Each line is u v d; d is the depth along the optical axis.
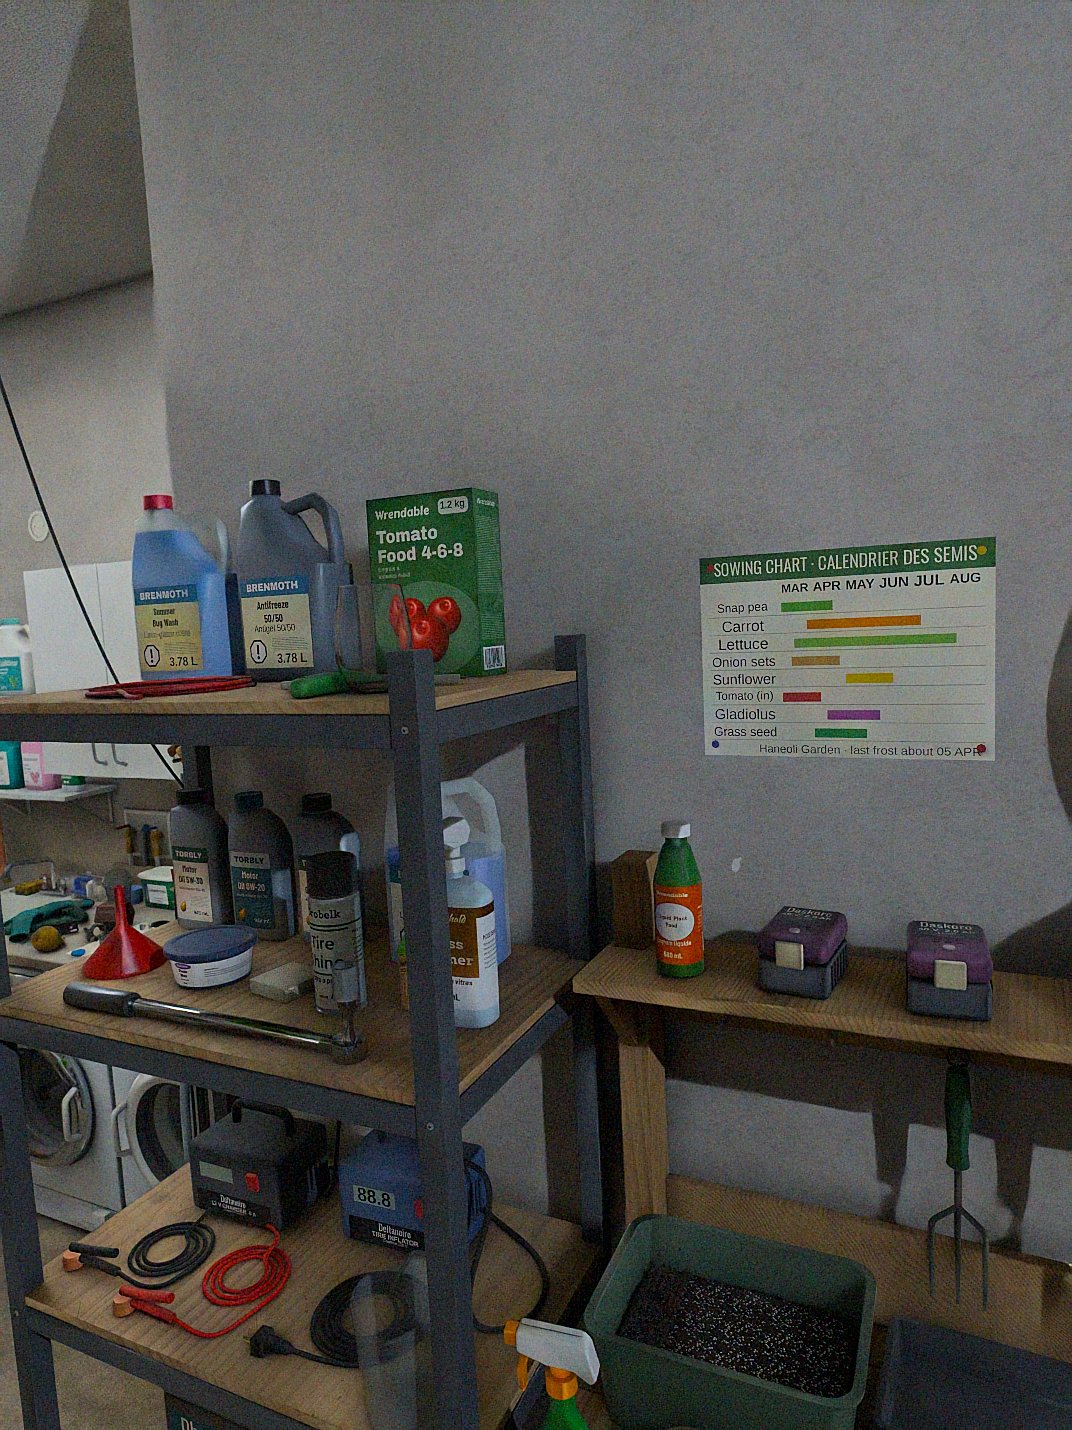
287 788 1.615
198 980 1.284
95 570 2.973
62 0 1.781
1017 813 1.119
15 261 2.987
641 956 1.226
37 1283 1.344
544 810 1.399
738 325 1.194
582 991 1.161
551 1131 1.461
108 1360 1.255
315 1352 1.196
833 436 1.160
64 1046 1.217
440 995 0.952
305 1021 1.169
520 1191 1.500
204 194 1.542
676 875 1.132
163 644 1.439
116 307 3.230
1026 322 1.056
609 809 1.353
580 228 1.270
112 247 2.917
